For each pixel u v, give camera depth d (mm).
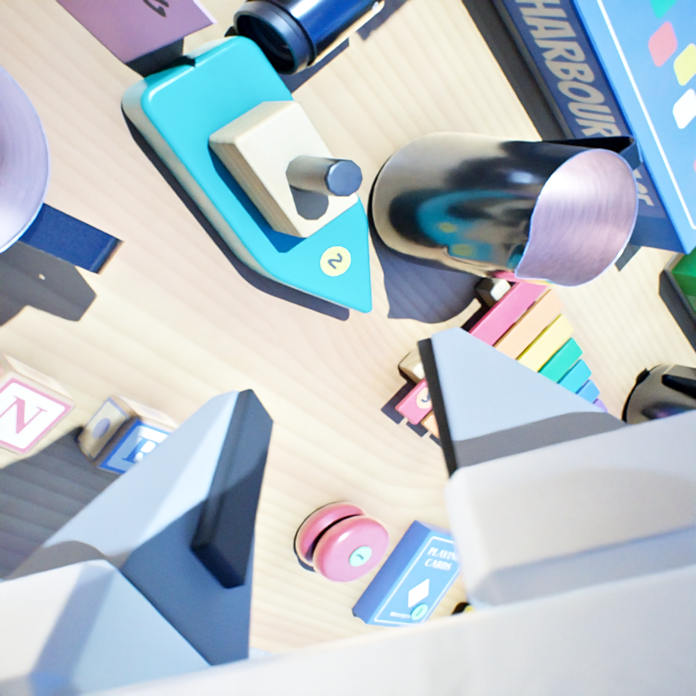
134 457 315
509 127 418
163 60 291
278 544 437
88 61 275
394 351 433
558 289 505
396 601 500
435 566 512
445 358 69
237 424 75
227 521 62
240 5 301
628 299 564
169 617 51
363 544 428
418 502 503
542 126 434
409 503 498
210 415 77
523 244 305
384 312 416
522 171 307
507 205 307
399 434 464
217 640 56
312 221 297
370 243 390
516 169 310
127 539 52
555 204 382
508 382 58
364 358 420
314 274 342
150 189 308
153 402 348
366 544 430
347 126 354
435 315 442
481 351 68
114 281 314
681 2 383
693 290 573
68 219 204
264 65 288
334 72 338
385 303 413
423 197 342
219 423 74
